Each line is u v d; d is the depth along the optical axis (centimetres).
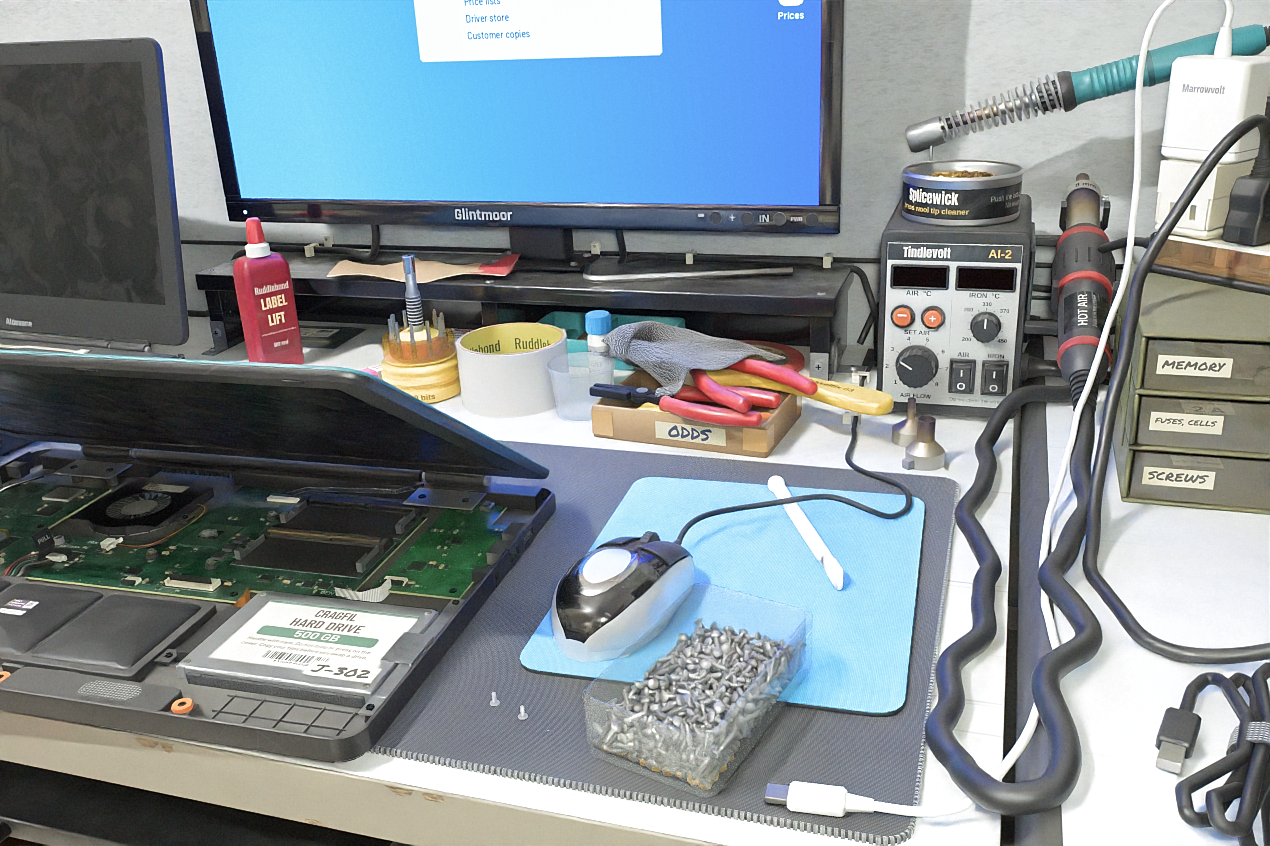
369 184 92.6
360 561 59.8
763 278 89.1
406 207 92.1
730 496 67.3
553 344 82.8
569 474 72.0
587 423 81.0
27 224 97.9
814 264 91.7
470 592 58.0
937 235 73.8
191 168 109.3
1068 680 46.2
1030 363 76.3
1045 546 56.0
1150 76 76.0
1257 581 52.7
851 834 41.0
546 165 87.2
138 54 89.1
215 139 95.4
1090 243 73.2
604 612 51.3
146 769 49.8
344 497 67.9
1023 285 73.3
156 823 63.4
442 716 48.8
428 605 57.0
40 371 49.2
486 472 65.5
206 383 48.1
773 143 81.2
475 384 82.7
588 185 86.7
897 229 75.0
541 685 50.6
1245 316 59.0
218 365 45.4
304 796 47.2
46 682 50.7
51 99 93.6
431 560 60.9
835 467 71.0
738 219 83.9
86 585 60.3
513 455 59.5
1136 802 39.4
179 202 111.2
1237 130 59.2
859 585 56.9
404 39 87.0
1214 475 58.7
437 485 68.2
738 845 41.2
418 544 62.7
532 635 54.5
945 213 74.5
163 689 49.7
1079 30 81.5
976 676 50.2
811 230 82.5
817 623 53.8
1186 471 59.1
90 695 49.5
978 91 85.1
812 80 78.8
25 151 96.0
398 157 90.9
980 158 86.8
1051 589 50.9
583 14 82.1
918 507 64.7
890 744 45.6
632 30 81.4
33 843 136.2
